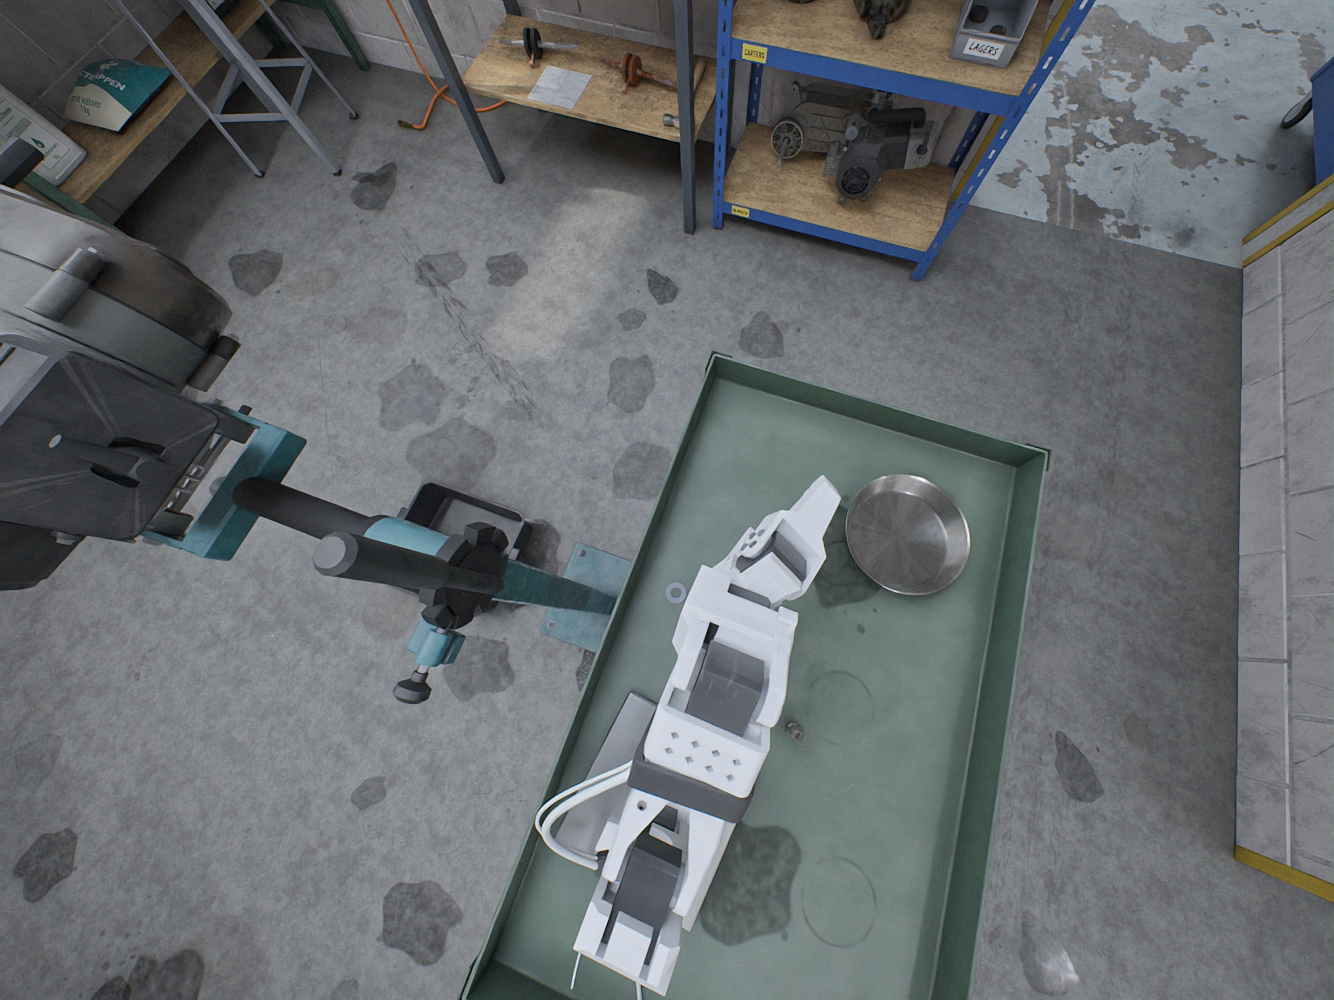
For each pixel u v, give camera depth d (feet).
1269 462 4.326
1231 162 5.746
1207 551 4.347
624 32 5.200
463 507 4.622
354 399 5.028
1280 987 3.402
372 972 3.546
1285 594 3.884
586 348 5.154
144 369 1.320
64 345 1.188
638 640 1.674
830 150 4.672
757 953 1.399
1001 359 4.998
